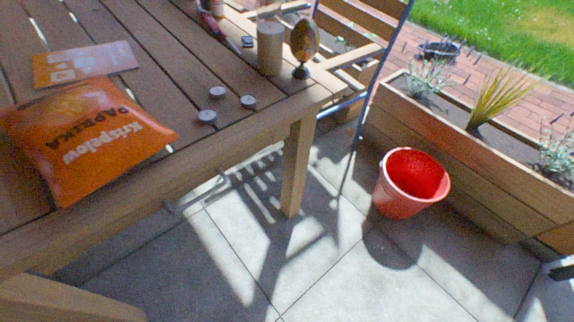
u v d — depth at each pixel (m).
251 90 0.616
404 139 1.306
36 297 0.496
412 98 1.221
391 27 0.985
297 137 0.760
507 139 1.084
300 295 1.021
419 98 1.220
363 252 1.145
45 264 0.393
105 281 1.010
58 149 0.400
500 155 0.994
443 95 1.238
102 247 1.089
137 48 0.700
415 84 1.185
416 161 1.222
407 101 1.185
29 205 0.403
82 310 0.602
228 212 1.225
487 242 1.211
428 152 1.233
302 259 1.109
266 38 0.581
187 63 0.671
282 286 1.037
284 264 1.092
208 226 1.175
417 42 2.428
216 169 0.522
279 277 1.058
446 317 1.006
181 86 0.610
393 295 1.042
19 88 0.568
